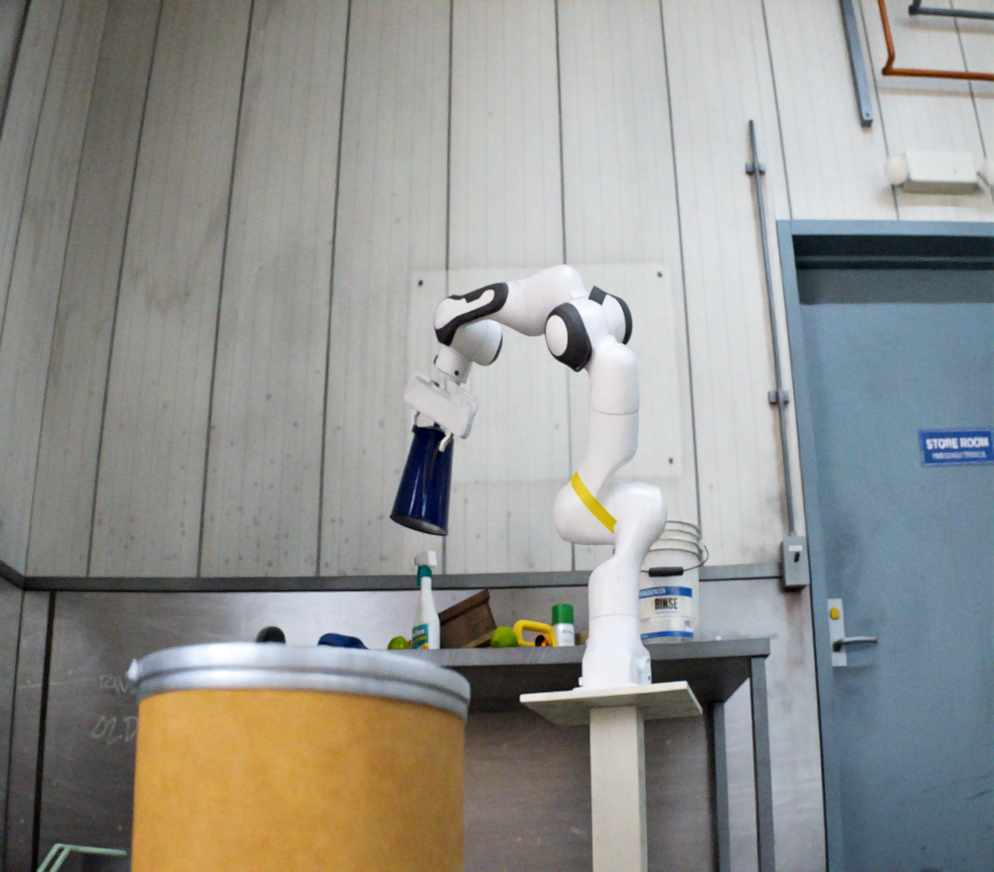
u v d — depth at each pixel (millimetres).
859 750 2996
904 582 3138
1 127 2896
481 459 3153
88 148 3577
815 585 2974
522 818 2840
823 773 2820
